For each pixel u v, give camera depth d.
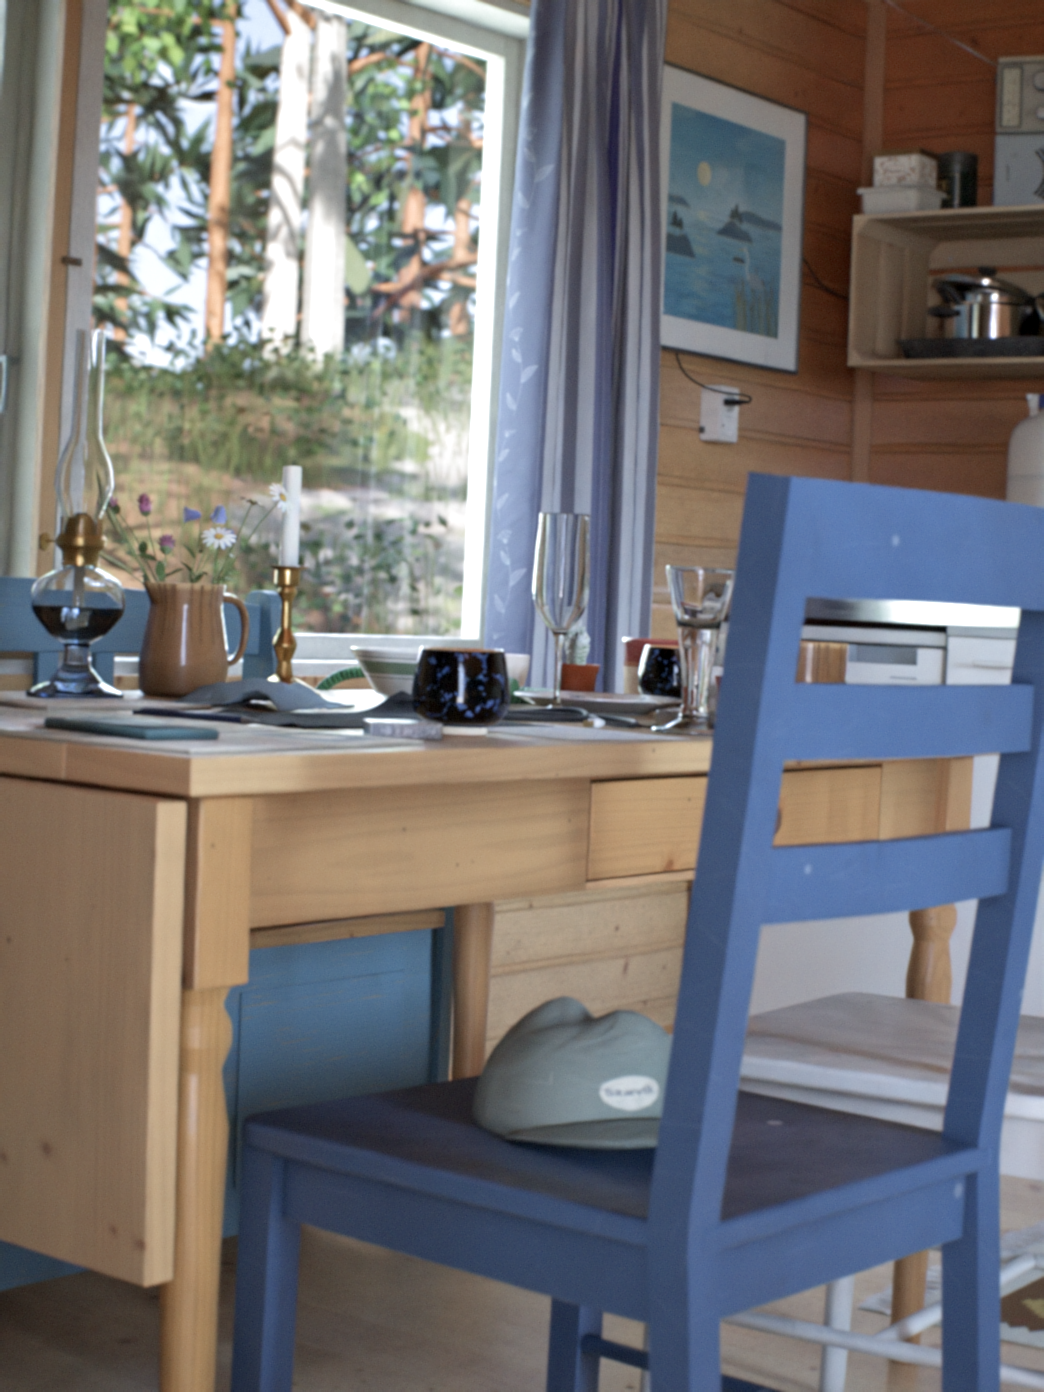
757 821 1.526
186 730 1.810
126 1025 1.687
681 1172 1.549
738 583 1.519
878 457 4.958
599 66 4.054
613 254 4.125
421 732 2.012
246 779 1.731
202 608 2.590
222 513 2.737
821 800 2.469
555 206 3.955
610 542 4.119
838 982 4.332
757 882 1.538
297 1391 2.526
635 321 4.109
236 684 2.477
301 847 1.861
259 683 2.463
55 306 3.274
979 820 4.152
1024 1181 3.635
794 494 1.498
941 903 1.711
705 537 4.560
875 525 1.574
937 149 4.863
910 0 4.889
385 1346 2.700
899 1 4.904
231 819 1.773
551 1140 1.744
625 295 4.098
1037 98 4.441
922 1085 2.081
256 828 1.820
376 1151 1.731
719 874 1.529
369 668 2.601
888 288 4.739
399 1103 1.902
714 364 4.550
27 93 3.217
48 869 1.738
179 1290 1.780
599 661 4.070
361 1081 3.048
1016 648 1.804
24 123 3.218
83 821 1.713
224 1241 3.112
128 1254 1.688
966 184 4.659
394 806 1.944
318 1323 2.775
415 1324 2.790
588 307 4.036
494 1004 4.135
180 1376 1.784
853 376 4.957
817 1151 1.790
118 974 1.691
